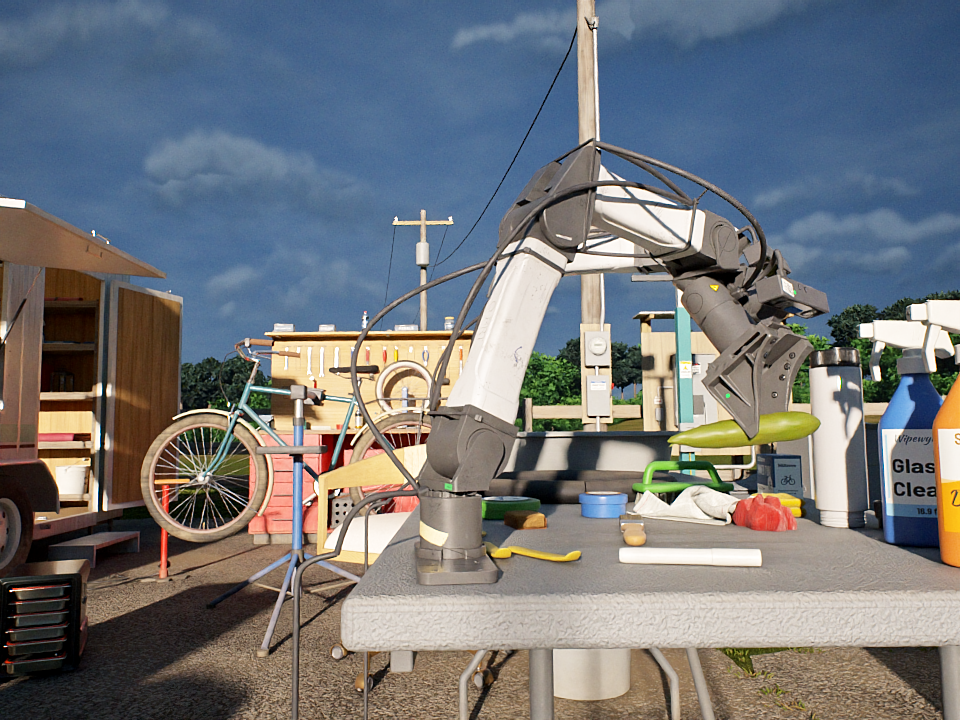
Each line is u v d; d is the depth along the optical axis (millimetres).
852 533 974
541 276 821
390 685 2671
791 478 1364
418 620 618
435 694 2575
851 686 2625
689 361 5505
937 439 750
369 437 4073
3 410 4737
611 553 831
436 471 802
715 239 952
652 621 619
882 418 894
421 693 2586
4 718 2409
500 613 619
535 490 1399
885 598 624
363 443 4068
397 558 811
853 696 2528
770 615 620
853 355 1043
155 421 6472
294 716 747
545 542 917
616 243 1229
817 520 1115
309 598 4090
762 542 903
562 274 832
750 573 709
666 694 2555
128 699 2564
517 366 800
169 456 6634
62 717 2410
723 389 919
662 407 7770
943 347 881
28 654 2857
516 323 804
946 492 738
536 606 621
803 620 620
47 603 2844
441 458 774
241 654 3067
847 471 1026
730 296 962
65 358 6382
